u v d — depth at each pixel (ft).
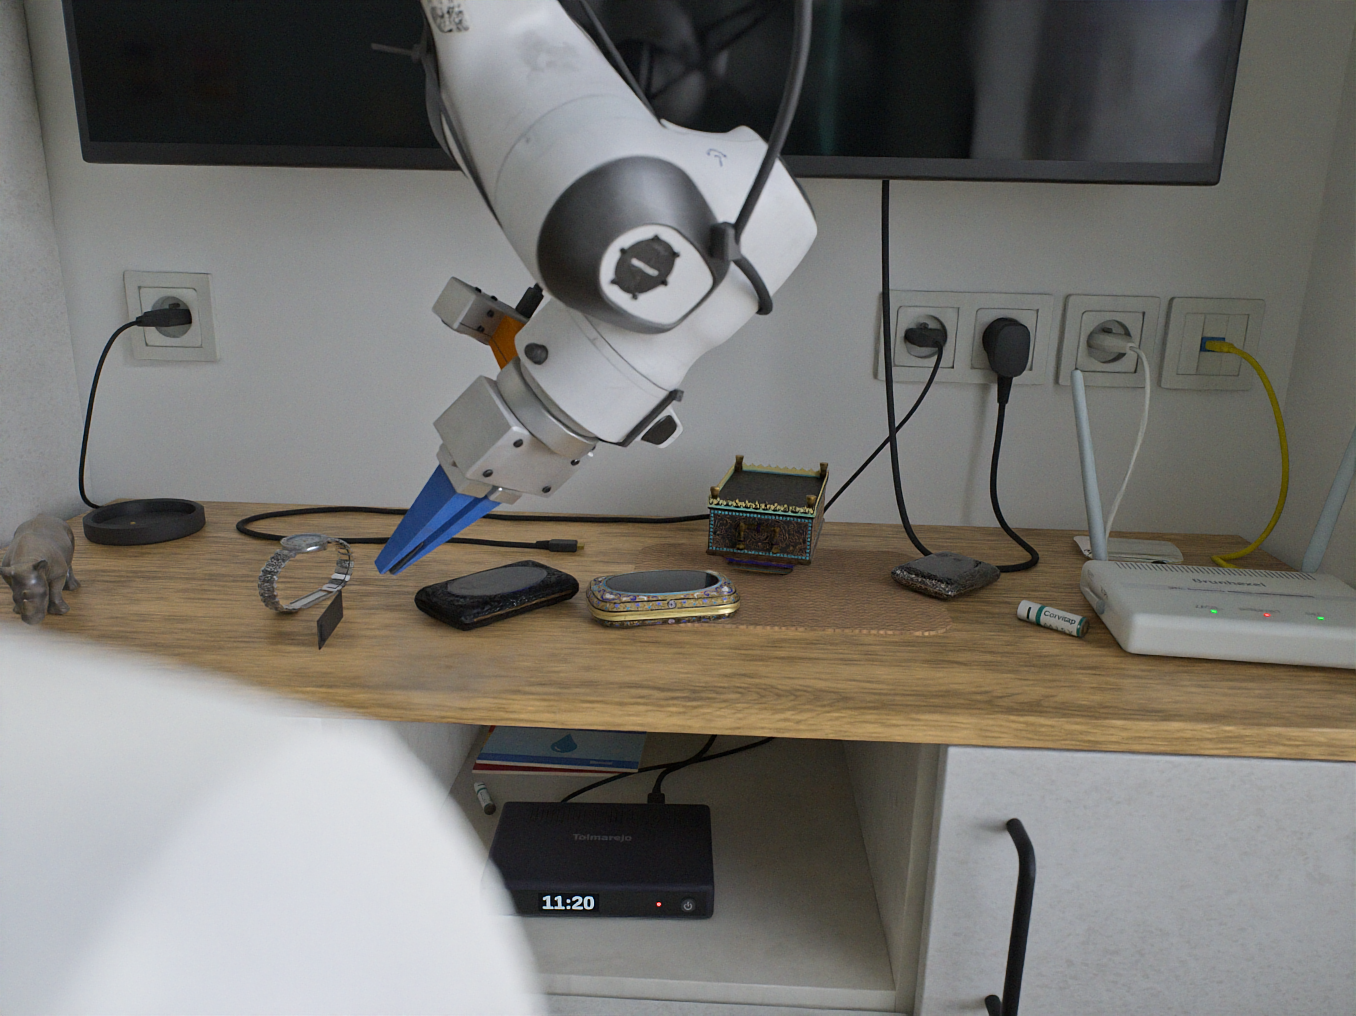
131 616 2.299
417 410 3.155
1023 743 1.928
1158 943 2.041
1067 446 3.095
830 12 2.450
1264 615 2.170
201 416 3.192
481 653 2.142
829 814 2.849
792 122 2.521
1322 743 1.901
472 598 2.268
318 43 2.521
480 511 2.083
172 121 2.587
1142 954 2.050
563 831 2.554
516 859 2.437
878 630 2.295
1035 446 3.099
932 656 2.179
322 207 3.001
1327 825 1.953
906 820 2.140
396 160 2.589
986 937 2.056
